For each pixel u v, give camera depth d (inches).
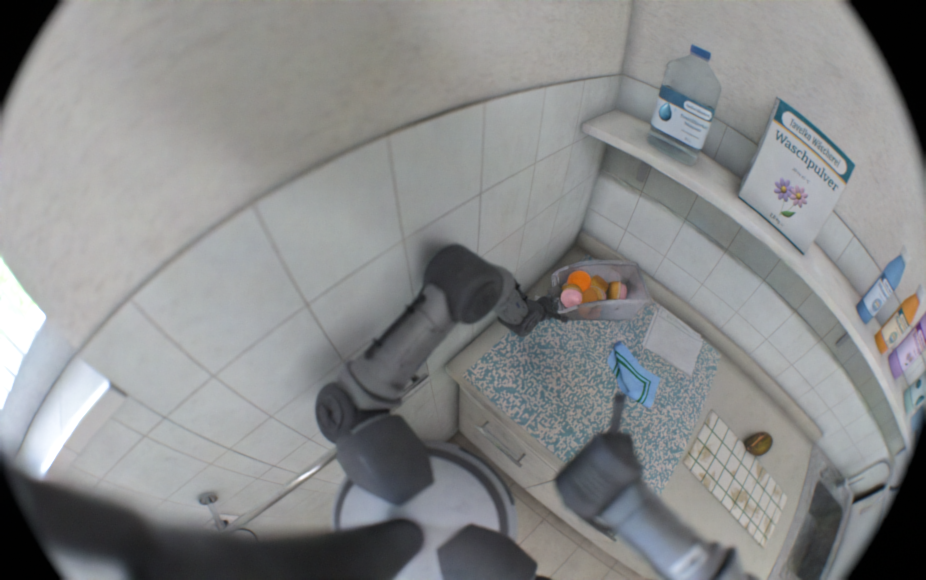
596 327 33.20
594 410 27.32
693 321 31.83
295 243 11.52
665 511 6.35
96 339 5.72
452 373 30.57
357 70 9.18
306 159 10.09
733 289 25.97
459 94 13.22
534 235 28.91
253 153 8.39
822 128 9.55
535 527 46.43
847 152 7.96
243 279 10.44
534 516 47.89
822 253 13.86
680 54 17.60
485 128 15.54
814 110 9.42
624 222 34.21
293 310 13.32
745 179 16.45
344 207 12.37
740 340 27.46
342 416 14.34
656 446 24.21
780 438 20.87
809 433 18.91
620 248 36.77
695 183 17.95
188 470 11.99
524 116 17.19
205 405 11.52
